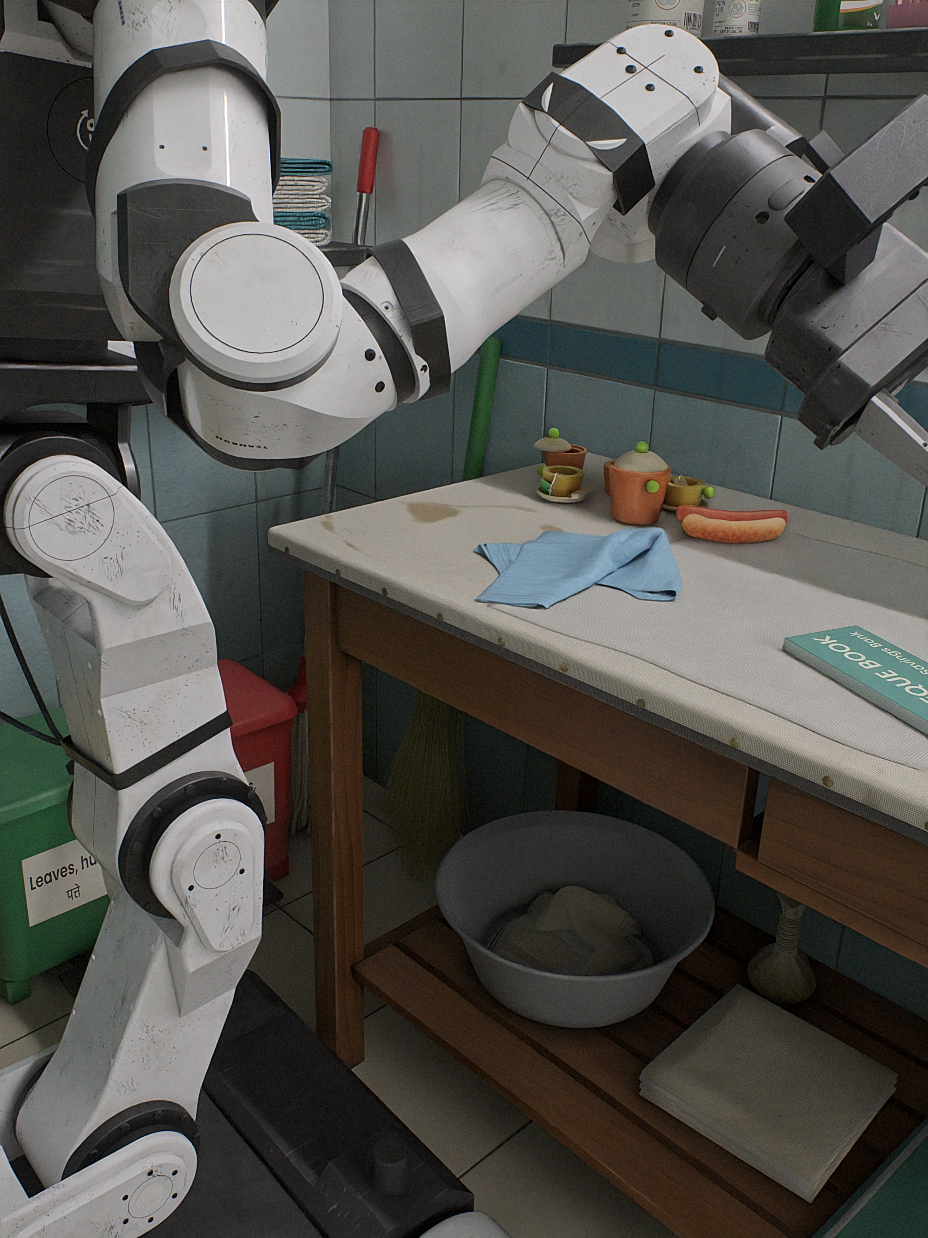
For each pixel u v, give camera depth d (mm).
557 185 582
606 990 1391
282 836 1978
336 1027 1570
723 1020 1425
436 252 570
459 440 1910
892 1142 1299
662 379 1584
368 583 1213
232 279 513
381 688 2248
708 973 1556
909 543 1342
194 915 1021
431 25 1728
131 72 552
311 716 1417
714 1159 1270
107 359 869
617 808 1856
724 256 592
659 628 1080
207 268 512
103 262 548
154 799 1002
